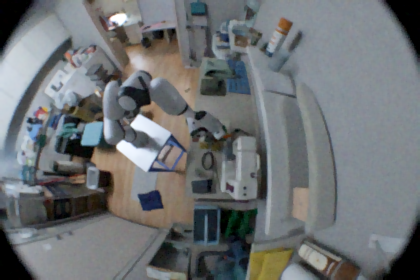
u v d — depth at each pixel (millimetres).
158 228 1275
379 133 88
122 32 2489
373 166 98
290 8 275
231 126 849
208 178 723
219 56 1183
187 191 689
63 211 555
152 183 1510
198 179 718
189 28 1472
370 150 111
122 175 1510
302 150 285
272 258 186
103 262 381
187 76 2202
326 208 149
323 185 166
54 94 984
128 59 2410
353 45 101
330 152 192
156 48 2635
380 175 75
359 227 85
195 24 1398
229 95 945
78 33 875
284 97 347
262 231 538
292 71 411
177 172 1590
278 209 249
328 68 217
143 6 1435
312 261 125
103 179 1296
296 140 294
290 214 225
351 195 142
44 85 752
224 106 904
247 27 622
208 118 556
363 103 125
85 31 928
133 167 1567
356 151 152
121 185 1457
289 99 345
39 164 665
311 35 238
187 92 2053
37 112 617
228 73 961
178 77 2187
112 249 581
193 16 1248
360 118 140
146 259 625
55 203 482
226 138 814
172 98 395
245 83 989
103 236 698
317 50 239
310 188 180
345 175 176
